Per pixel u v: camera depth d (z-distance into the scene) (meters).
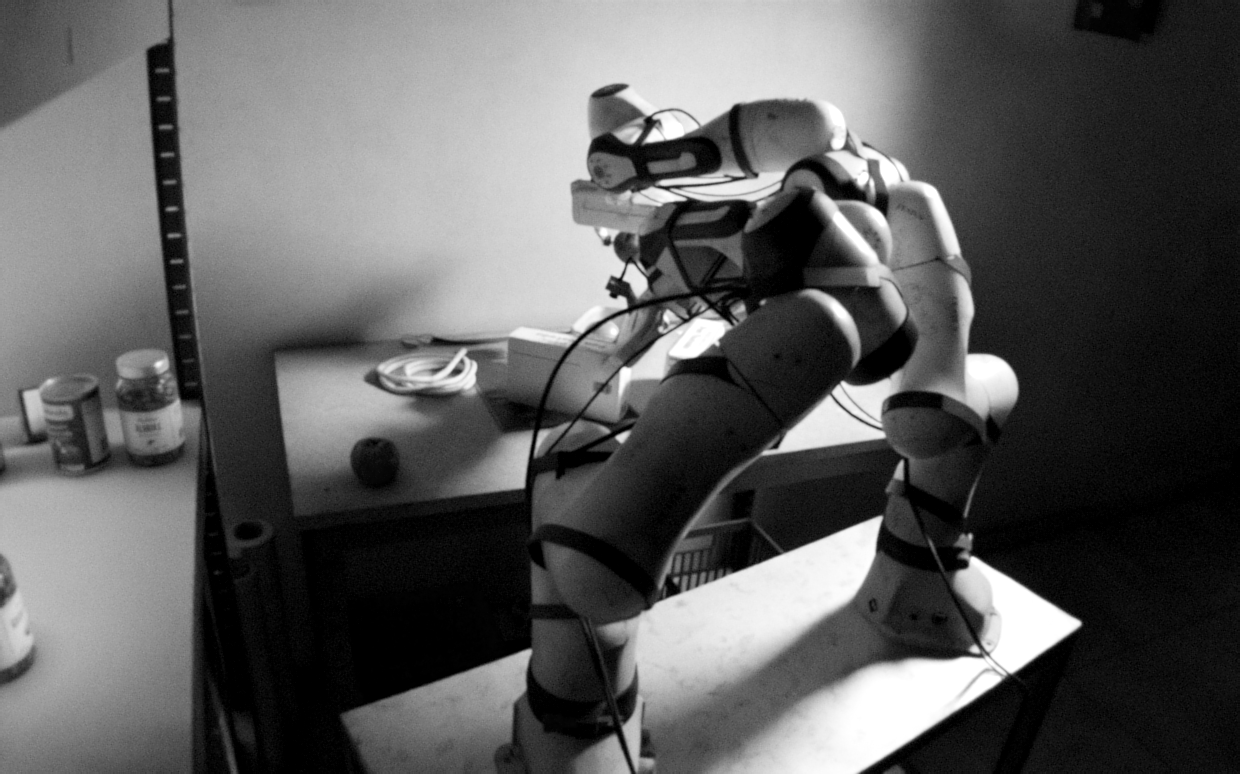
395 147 1.589
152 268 1.501
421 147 1.608
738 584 1.332
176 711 0.719
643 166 1.351
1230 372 3.000
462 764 0.968
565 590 0.753
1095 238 2.409
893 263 1.129
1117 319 2.593
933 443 1.077
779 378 0.776
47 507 0.978
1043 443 2.682
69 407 1.016
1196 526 2.996
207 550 1.387
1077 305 2.489
